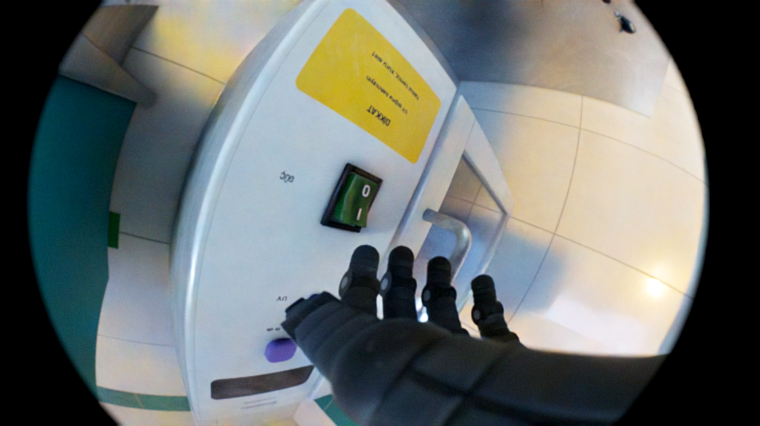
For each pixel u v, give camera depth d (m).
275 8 0.267
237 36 0.255
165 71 0.204
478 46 0.456
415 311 0.097
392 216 0.140
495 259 0.484
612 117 0.317
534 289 0.400
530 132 0.484
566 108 0.416
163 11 0.145
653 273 0.191
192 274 0.071
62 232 0.060
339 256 0.122
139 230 0.250
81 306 0.079
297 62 0.071
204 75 0.253
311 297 0.115
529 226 0.448
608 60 0.215
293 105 0.077
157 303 0.290
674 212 0.167
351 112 0.095
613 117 0.315
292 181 0.089
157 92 0.210
